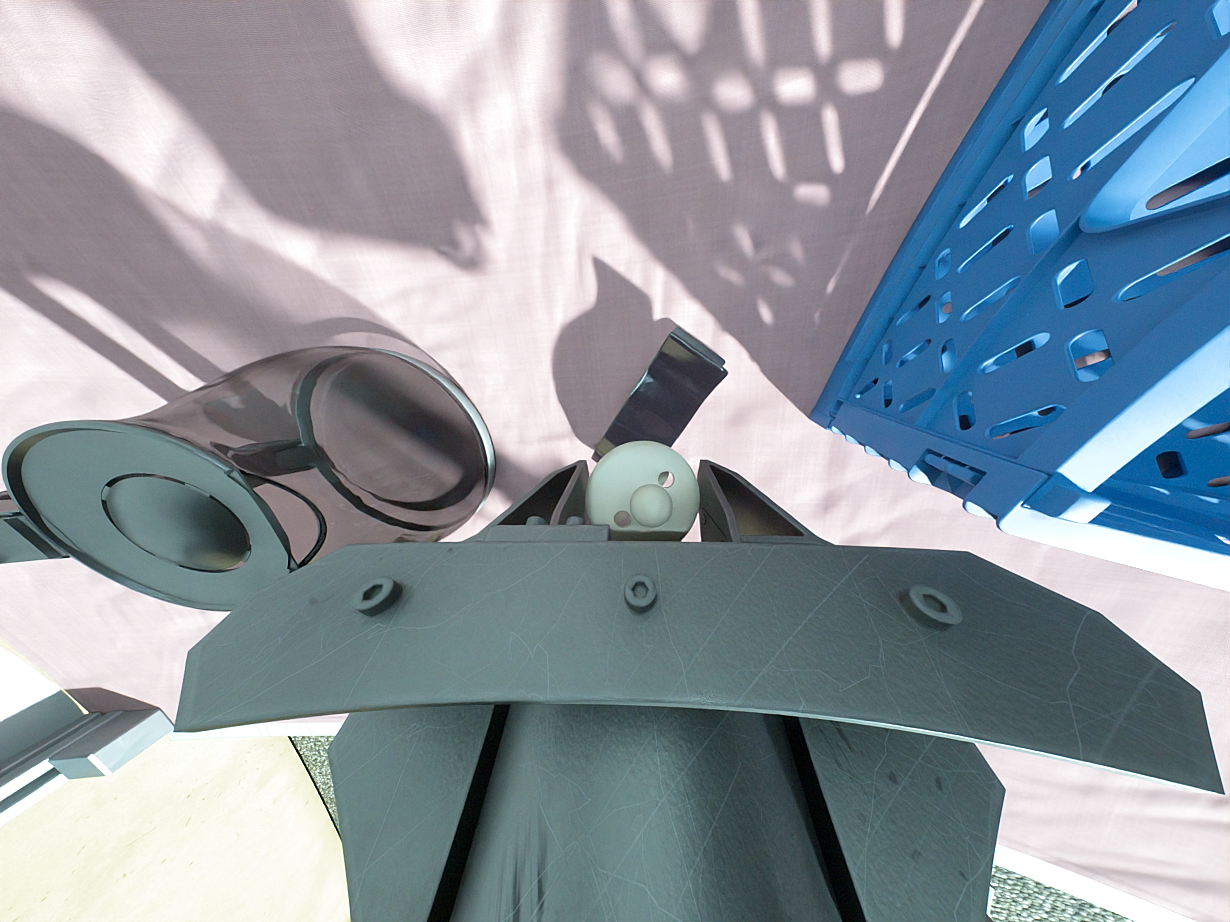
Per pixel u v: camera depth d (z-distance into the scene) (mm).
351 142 197
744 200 175
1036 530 90
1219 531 132
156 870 1762
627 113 171
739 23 156
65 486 156
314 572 51
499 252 203
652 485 95
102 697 455
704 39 159
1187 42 102
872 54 154
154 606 387
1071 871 304
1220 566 87
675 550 50
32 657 435
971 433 108
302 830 2221
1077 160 112
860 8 151
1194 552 87
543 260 200
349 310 233
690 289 193
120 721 450
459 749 59
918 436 120
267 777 2035
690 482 115
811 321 189
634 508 93
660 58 163
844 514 229
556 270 201
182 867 1825
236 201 220
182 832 1803
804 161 167
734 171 171
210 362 266
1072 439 83
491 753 63
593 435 238
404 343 236
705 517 108
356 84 188
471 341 227
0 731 433
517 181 189
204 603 175
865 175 165
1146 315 84
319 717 433
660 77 165
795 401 206
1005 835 306
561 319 211
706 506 106
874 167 164
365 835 54
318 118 196
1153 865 286
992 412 104
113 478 153
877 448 138
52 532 165
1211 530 133
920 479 120
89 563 170
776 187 171
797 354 196
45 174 234
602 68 167
